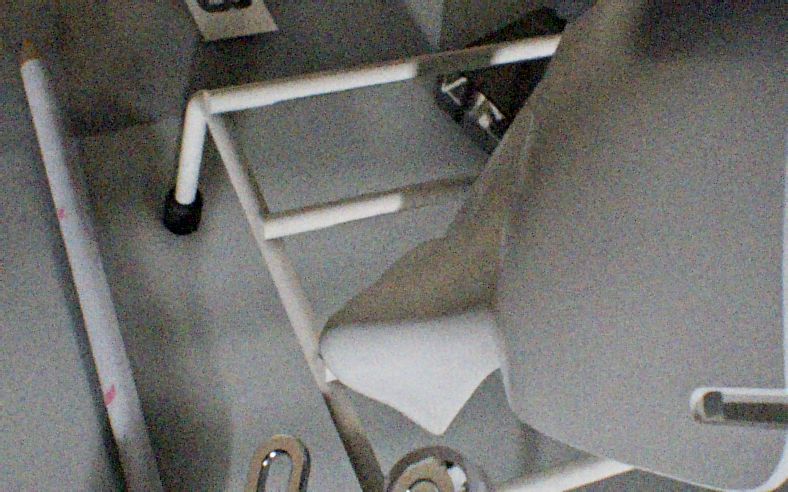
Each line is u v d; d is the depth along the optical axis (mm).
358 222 406
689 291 127
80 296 360
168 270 380
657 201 134
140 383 357
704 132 130
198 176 403
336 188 412
